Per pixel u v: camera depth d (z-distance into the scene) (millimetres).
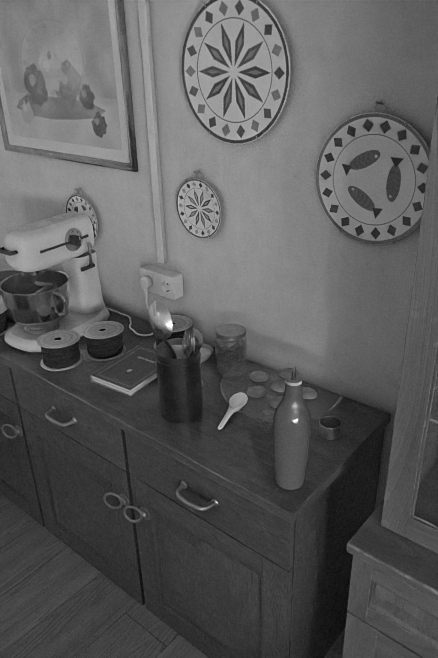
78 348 1767
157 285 1864
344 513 1457
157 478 1504
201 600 1589
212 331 1834
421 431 1042
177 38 1513
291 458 1203
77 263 1909
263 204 1527
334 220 1389
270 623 1409
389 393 1487
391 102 1218
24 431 1960
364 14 1190
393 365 1449
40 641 1887
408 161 1228
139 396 1595
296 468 1217
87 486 1790
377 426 1447
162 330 1454
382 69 1206
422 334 971
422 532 1124
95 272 1963
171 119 1626
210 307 1800
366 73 1230
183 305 1879
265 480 1283
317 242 1462
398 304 1378
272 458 1349
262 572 1355
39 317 1795
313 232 1459
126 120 1719
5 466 2179
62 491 1925
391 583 1129
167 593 1710
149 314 1471
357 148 1292
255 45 1363
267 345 1702
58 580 2098
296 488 1248
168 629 1913
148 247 1887
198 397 1476
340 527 1463
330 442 1395
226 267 1695
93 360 1778
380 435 1502
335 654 1821
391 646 1194
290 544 1256
